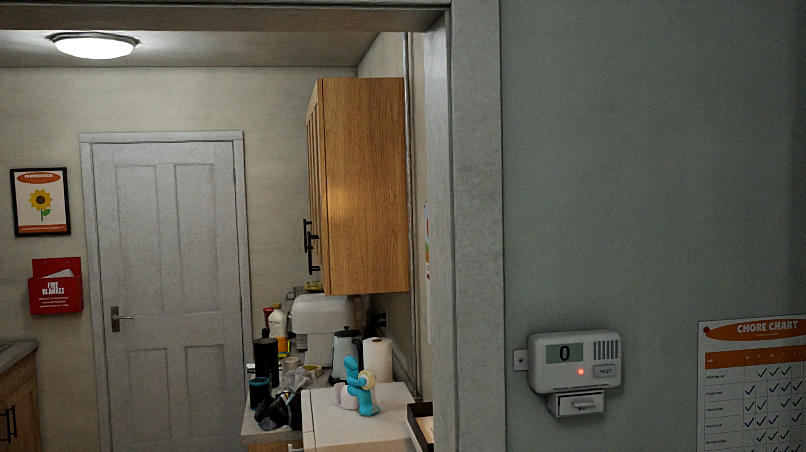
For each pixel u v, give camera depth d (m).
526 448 0.910
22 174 3.728
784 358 0.965
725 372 0.951
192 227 3.926
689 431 0.950
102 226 3.837
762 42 0.921
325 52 3.491
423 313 2.285
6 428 3.420
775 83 0.929
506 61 0.862
